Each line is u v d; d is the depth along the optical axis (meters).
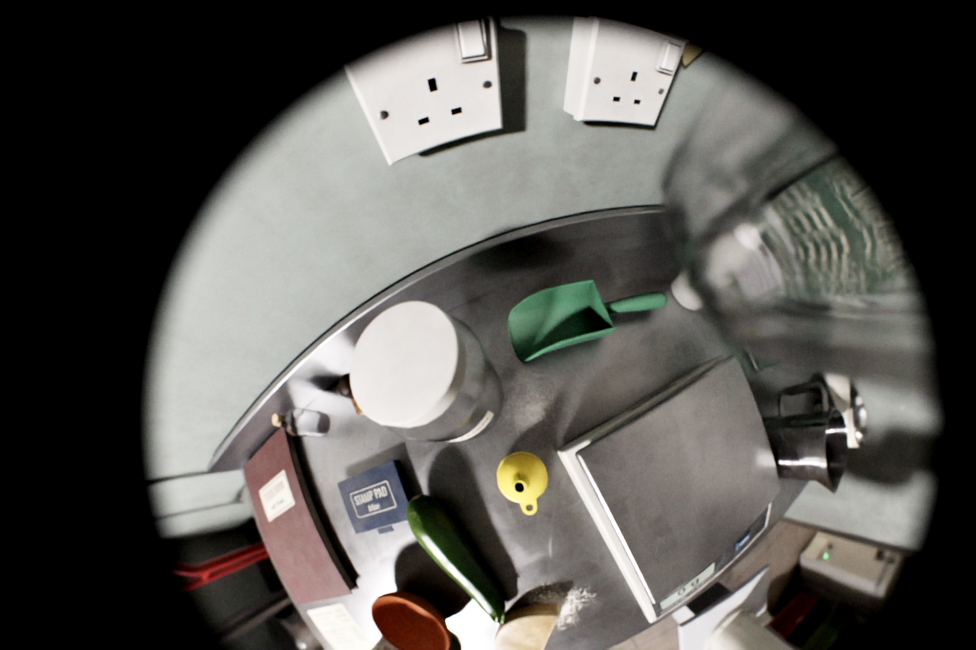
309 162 0.059
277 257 0.102
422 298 0.258
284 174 0.053
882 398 0.187
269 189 0.053
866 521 0.238
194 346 0.079
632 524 0.214
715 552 0.214
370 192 0.115
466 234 0.227
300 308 0.169
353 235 0.144
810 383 0.220
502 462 0.297
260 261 0.091
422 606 0.226
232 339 0.118
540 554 0.290
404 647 0.218
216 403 0.146
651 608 0.239
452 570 0.241
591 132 0.132
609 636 0.279
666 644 1.081
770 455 0.229
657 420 0.225
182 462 0.129
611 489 0.217
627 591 0.288
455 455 0.297
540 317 0.313
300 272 0.135
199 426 0.136
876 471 0.216
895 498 0.161
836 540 0.921
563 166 0.173
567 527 0.295
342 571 0.257
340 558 0.267
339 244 0.142
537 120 0.109
